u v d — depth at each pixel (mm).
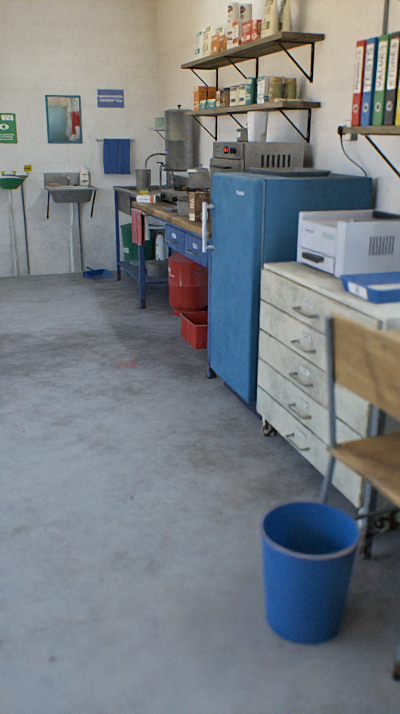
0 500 2410
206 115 4650
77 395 3395
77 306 5167
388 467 1739
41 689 1583
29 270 6263
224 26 4448
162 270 5353
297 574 1643
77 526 2254
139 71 6054
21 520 2286
